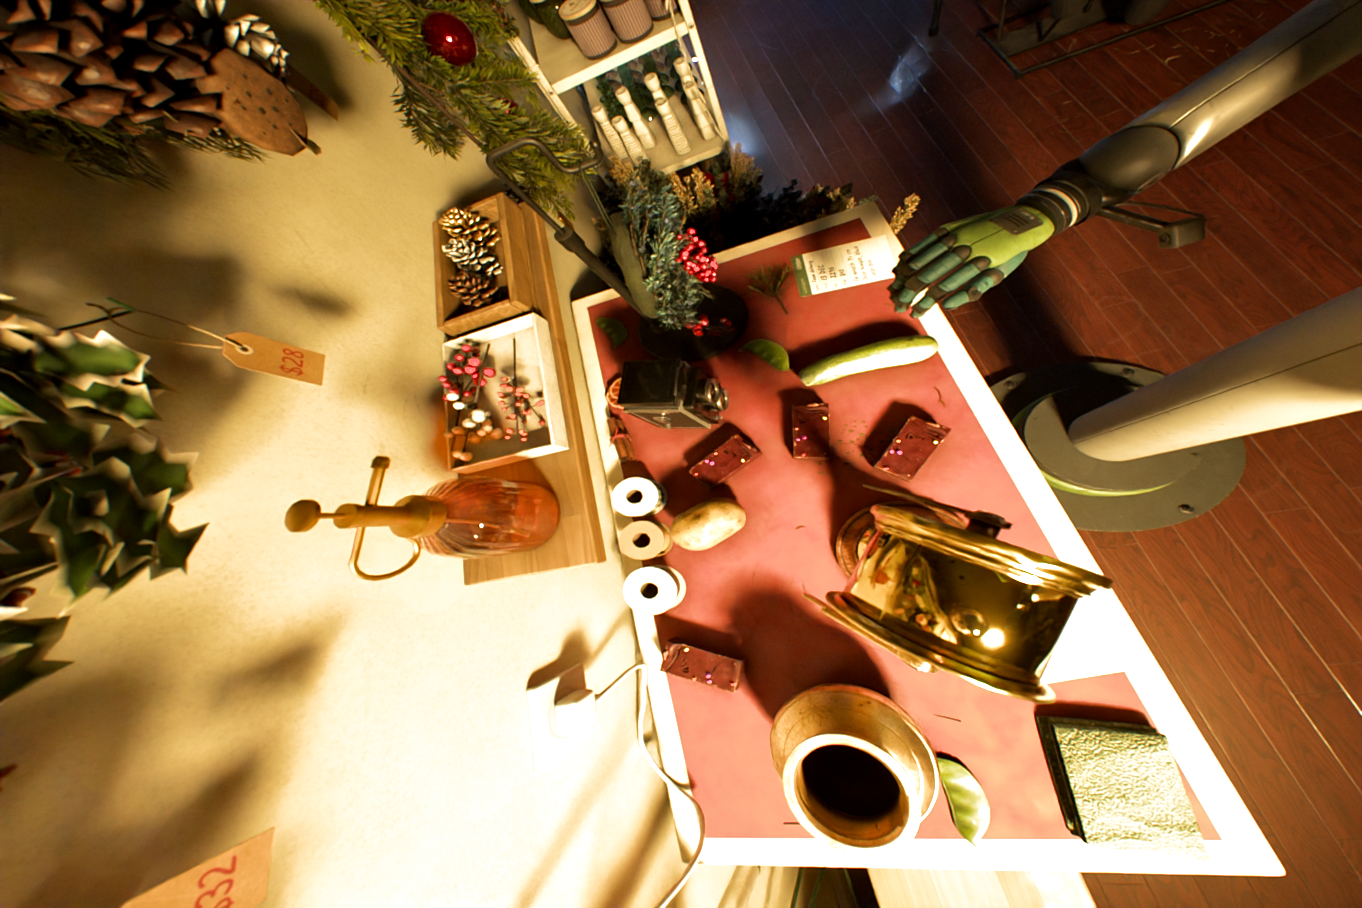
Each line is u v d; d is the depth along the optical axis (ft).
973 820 1.385
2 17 0.619
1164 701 1.359
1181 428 2.283
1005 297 4.210
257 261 1.134
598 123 4.729
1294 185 3.759
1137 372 3.565
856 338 2.022
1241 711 2.928
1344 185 3.648
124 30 0.748
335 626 0.981
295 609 0.928
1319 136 3.813
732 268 2.354
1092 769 1.308
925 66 5.325
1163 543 3.309
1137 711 1.370
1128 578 3.309
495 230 1.686
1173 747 1.324
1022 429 3.444
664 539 1.904
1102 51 4.677
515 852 1.150
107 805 0.641
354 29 1.418
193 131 0.889
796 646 1.714
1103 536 3.431
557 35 3.435
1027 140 4.630
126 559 0.544
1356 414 3.199
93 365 0.644
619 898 1.391
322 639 0.950
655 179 3.908
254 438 0.979
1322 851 2.653
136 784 0.670
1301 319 1.596
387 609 1.094
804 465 1.918
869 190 5.035
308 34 1.614
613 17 3.027
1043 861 1.334
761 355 2.123
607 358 2.427
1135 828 1.249
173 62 0.802
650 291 1.650
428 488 1.335
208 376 0.947
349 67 1.750
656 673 1.843
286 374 0.942
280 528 0.959
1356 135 3.731
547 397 1.344
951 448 1.760
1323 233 3.592
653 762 1.727
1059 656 1.465
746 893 1.580
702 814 1.575
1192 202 3.962
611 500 2.155
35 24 0.628
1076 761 1.327
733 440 1.959
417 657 1.115
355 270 1.400
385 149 1.757
